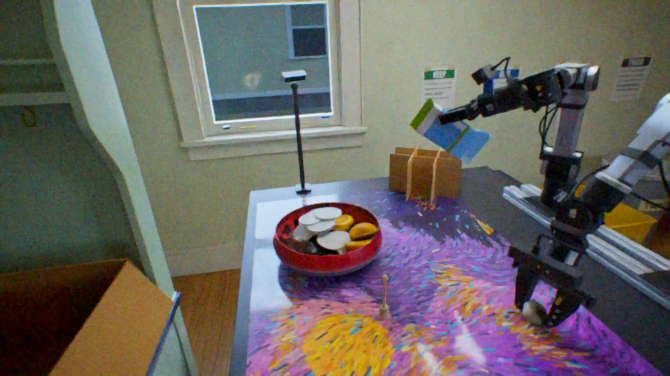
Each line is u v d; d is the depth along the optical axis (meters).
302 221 0.975
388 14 1.860
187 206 2.095
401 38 1.918
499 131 2.236
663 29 2.146
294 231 1.020
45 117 0.660
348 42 1.863
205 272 2.253
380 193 1.313
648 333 0.690
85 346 0.517
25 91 0.552
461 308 0.760
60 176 0.705
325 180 2.174
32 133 0.667
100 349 0.535
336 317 0.752
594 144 2.392
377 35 1.892
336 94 2.020
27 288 0.674
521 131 2.262
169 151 1.953
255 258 0.963
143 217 0.730
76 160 0.698
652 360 0.637
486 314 0.741
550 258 0.653
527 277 0.720
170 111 1.872
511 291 0.802
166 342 0.794
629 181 0.623
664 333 0.690
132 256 0.798
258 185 2.116
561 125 0.980
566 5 1.994
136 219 0.702
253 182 2.103
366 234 0.884
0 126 0.655
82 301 0.703
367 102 2.026
